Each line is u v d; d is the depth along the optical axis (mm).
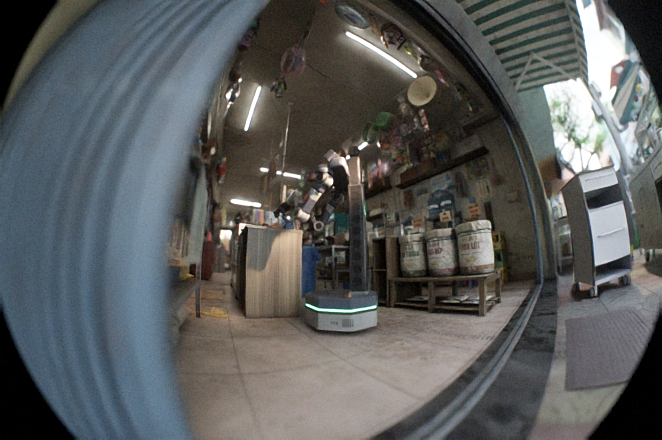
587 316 372
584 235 688
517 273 2091
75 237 87
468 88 2369
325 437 282
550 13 565
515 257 2171
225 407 344
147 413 71
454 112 3004
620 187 438
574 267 812
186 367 496
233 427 270
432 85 1947
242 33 252
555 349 340
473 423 227
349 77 2550
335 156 1666
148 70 147
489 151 2717
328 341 1011
